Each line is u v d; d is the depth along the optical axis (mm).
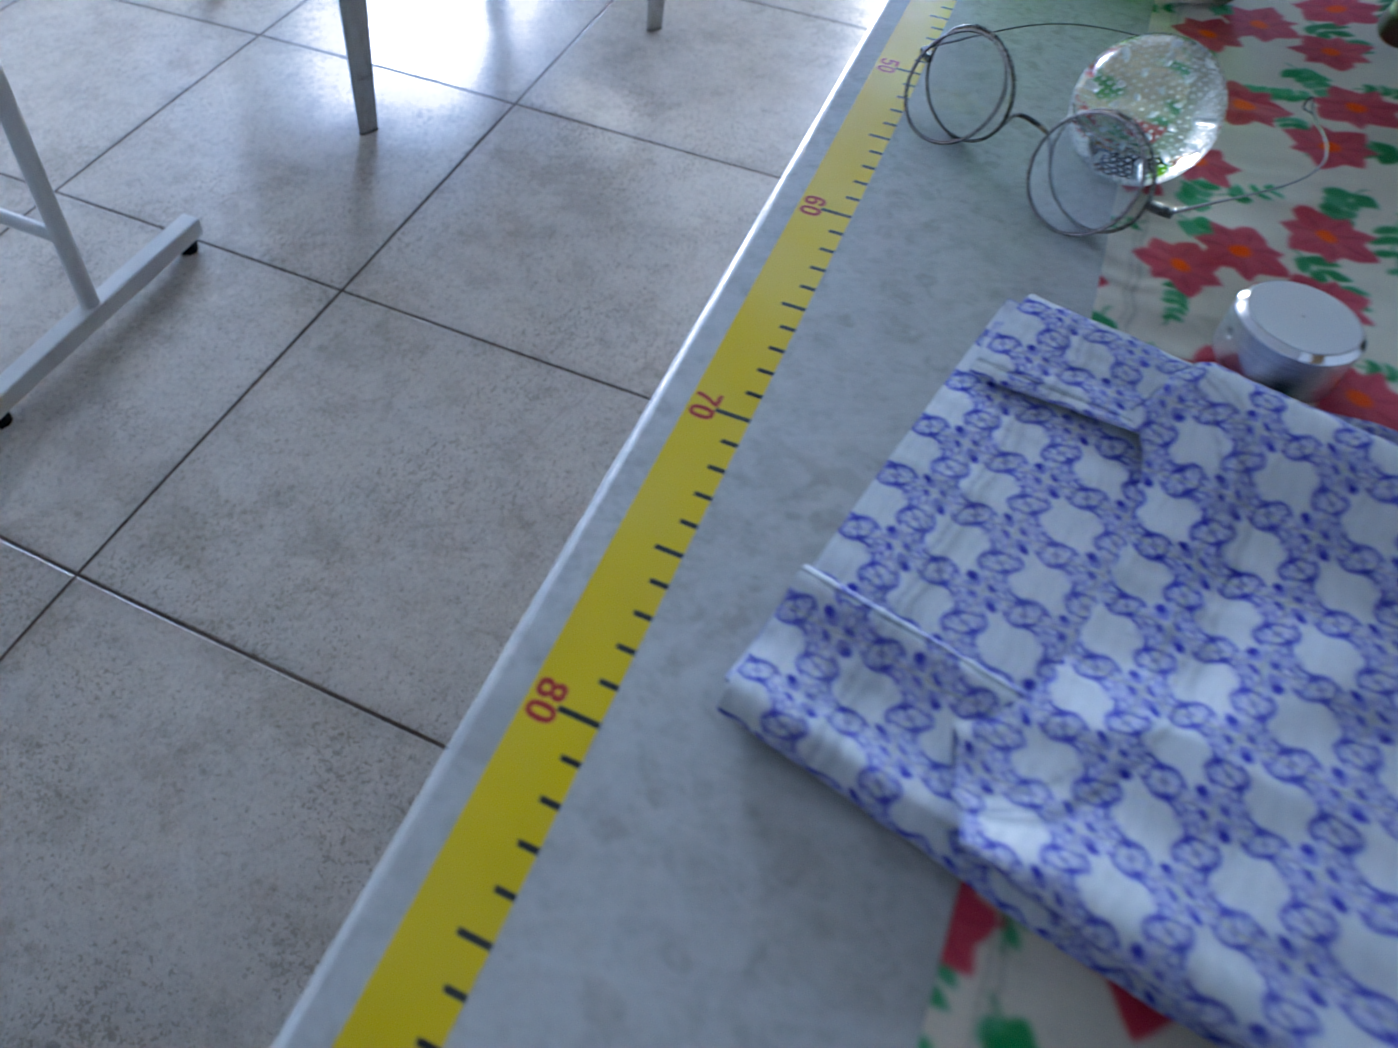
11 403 1339
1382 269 321
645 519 255
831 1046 183
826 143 359
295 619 1173
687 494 260
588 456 1332
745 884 200
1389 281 317
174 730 1086
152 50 1952
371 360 1435
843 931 195
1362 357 295
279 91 1861
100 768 1058
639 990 188
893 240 326
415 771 1062
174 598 1188
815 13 2071
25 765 1058
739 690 215
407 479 1303
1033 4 428
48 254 1569
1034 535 250
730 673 220
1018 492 259
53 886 982
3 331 1462
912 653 225
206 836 1017
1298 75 394
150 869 995
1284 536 242
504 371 1426
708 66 1934
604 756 216
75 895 978
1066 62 398
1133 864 191
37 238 1594
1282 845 196
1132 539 248
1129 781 203
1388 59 400
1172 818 199
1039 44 406
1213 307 307
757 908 198
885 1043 183
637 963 191
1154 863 192
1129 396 277
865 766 205
